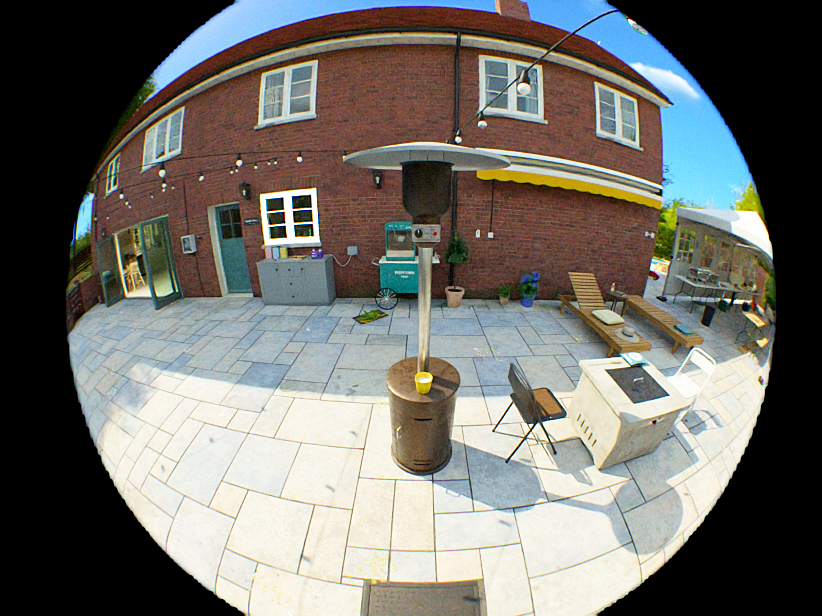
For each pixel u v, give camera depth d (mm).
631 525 1141
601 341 3644
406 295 5167
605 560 956
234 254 5046
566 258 4856
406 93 3733
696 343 2902
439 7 4567
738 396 1851
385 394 2700
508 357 3339
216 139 3834
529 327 4104
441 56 3437
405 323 4208
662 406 1474
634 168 4057
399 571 1127
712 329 3797
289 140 3990
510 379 1928
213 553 905
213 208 4579
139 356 2793
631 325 4121
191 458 1614
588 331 3952
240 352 3251
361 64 3481
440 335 3869
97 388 1791
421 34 3039
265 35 4080
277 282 4575
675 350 3122
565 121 3826
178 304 4741
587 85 3472
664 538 851
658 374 1832
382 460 1949
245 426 2107
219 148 3919
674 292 5373
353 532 1363
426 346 1619
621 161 4035
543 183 4046
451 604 905
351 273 4992
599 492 1508
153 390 2243
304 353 3341
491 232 4691
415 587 1025
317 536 1296
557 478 1709
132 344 3047
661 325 3476
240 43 4372
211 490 1405
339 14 4342
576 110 3716
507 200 4458
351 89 3673
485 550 1249
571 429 2168
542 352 3427
